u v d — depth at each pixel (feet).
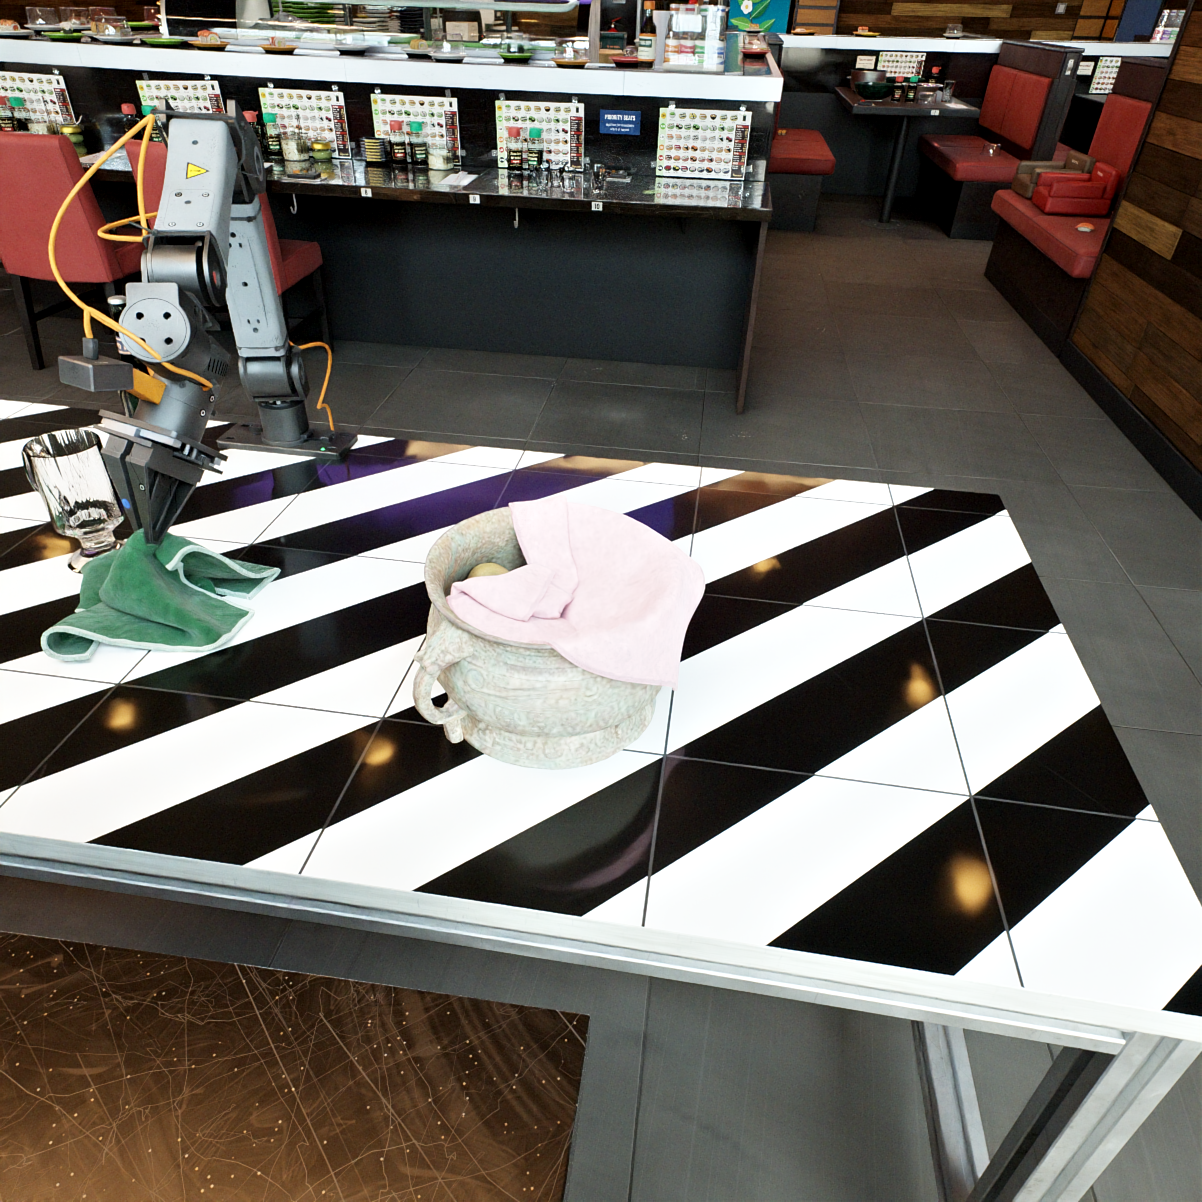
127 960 1.333
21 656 2.820
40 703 2.640
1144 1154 3.896
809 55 21.569
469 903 2.114
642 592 2.457
